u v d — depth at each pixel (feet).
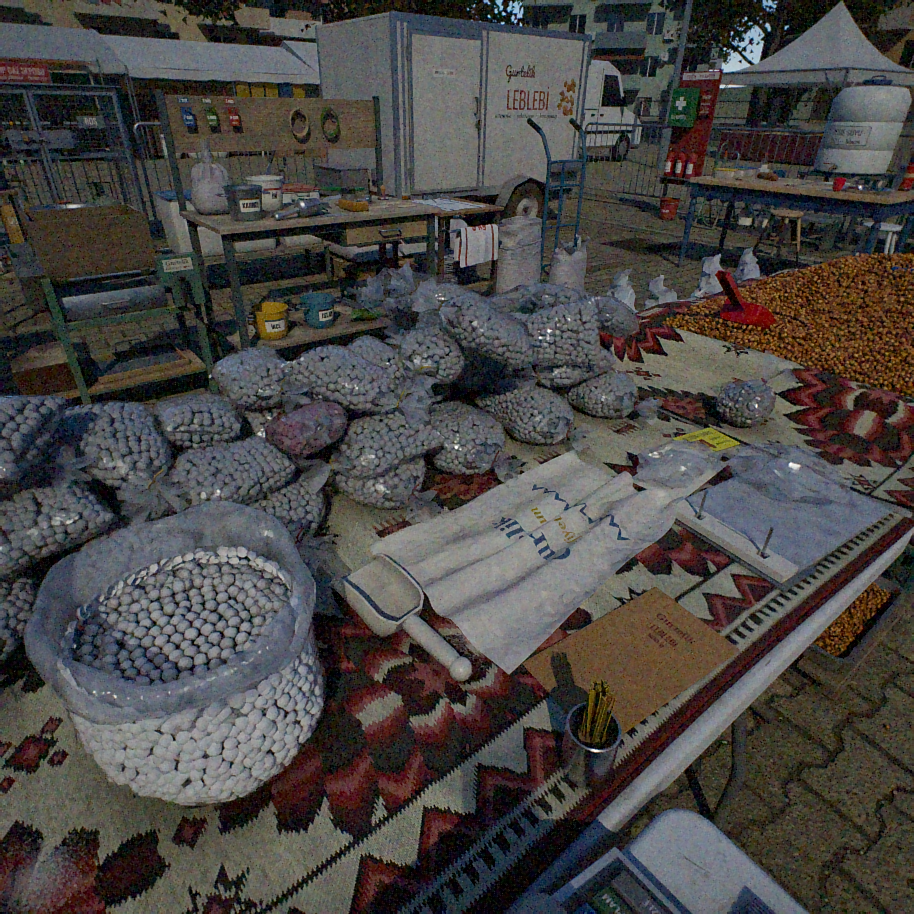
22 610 2.064
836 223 20.258
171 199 13.042
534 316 3.330
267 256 18.467
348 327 10.562
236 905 1.453
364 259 15.512
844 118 19.523
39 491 2.132
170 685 1.525
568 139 22.482
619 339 4.638
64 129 16.434
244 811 1.650
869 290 4.508
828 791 4.168
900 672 5.081
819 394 3.730
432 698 1.971
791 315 4.654
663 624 2.262
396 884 1.501
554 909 1.140
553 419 3.380
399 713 1.916
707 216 27.058
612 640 2.190
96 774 1.734
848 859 3.790
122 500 2.494
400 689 2.002
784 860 3.781
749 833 3.919
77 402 9.413
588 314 3.293
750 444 3.527
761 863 3.769
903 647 5.307
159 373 9.038
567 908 1.245
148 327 12.572
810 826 3.963
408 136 18.496
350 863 1.540
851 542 2.726
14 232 16.647
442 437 2.802
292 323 10.711
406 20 16.976
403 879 1.511
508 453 3.387
